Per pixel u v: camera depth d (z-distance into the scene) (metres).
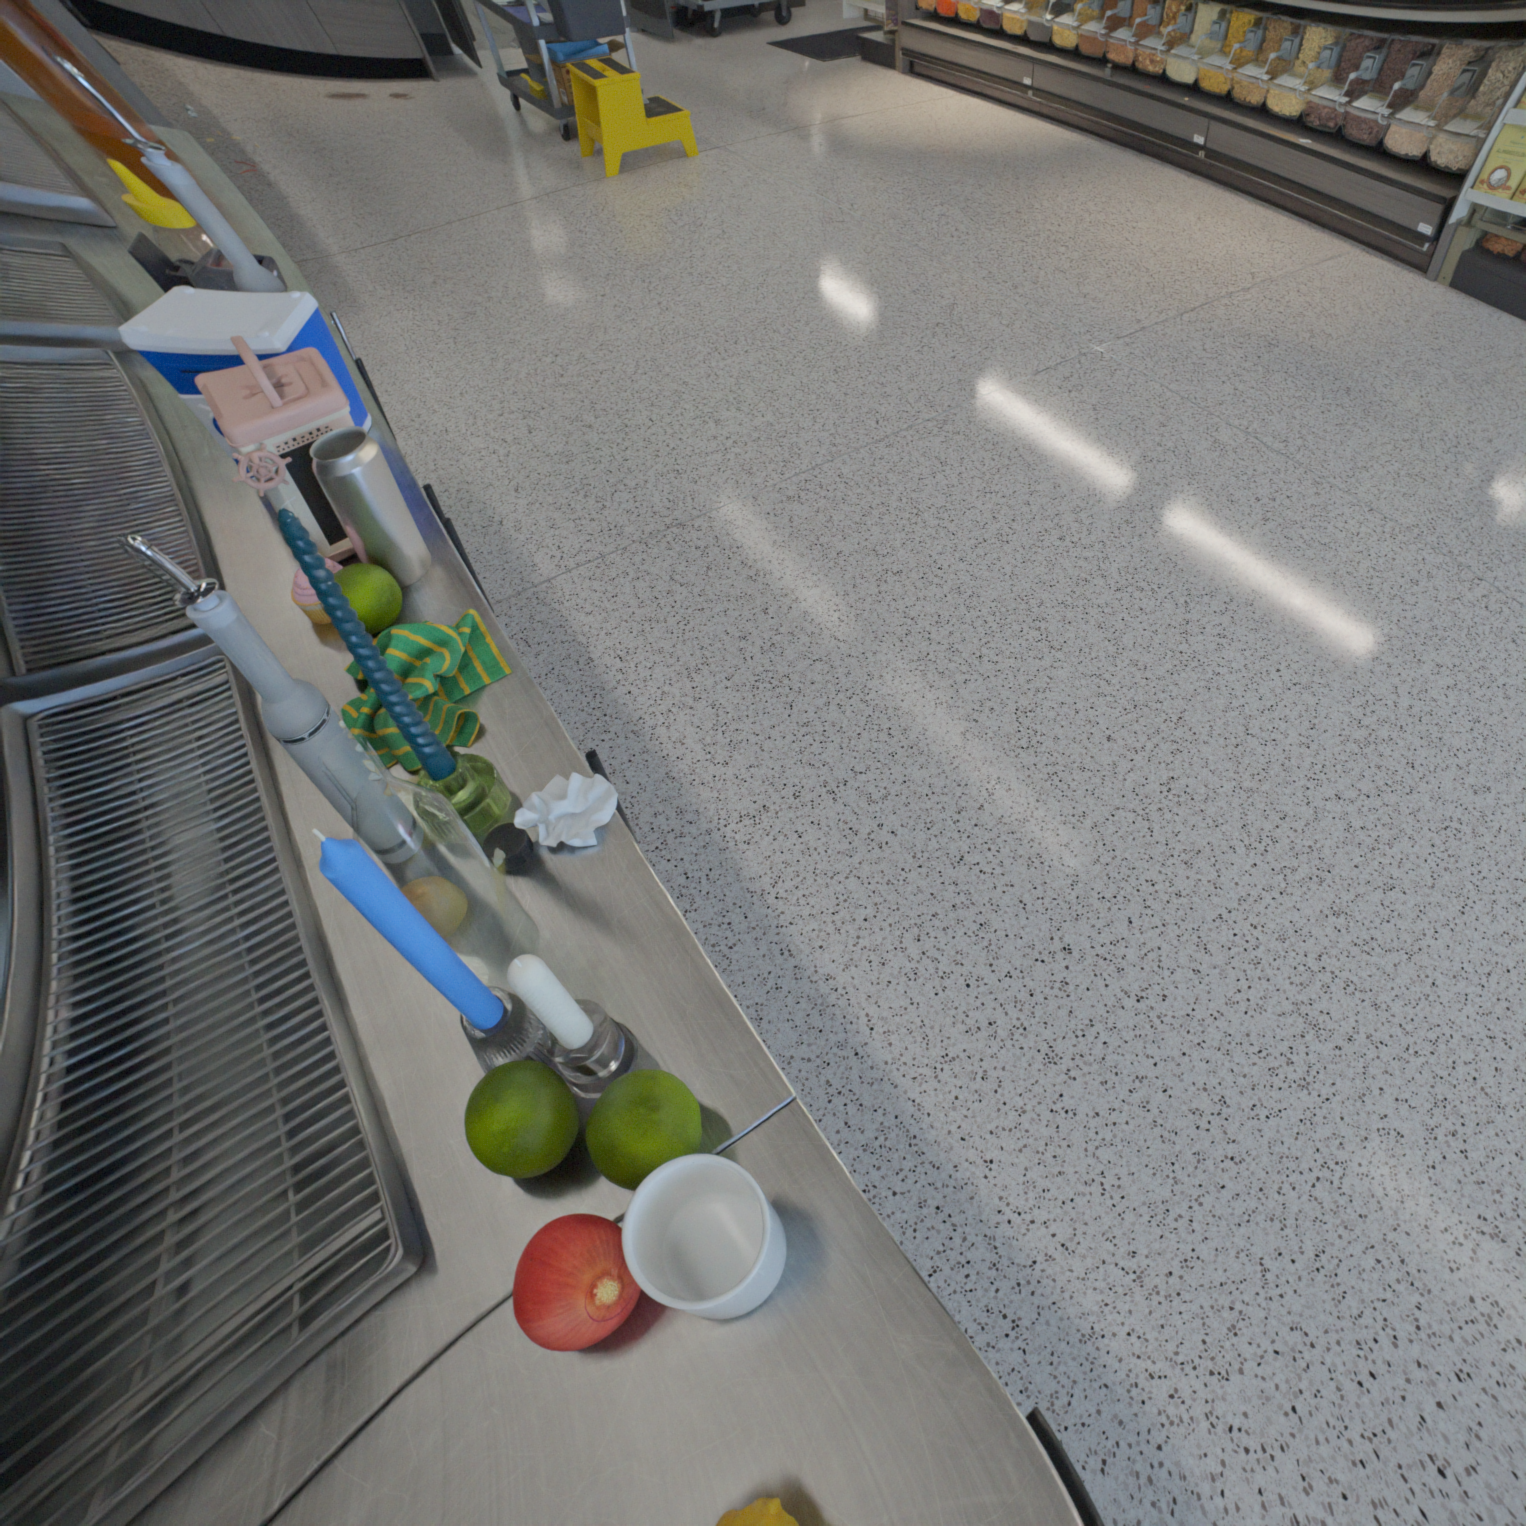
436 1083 0.580
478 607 0.885
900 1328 0.493
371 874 0.413
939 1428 0.461
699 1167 0.484
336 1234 0.503
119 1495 0.455
